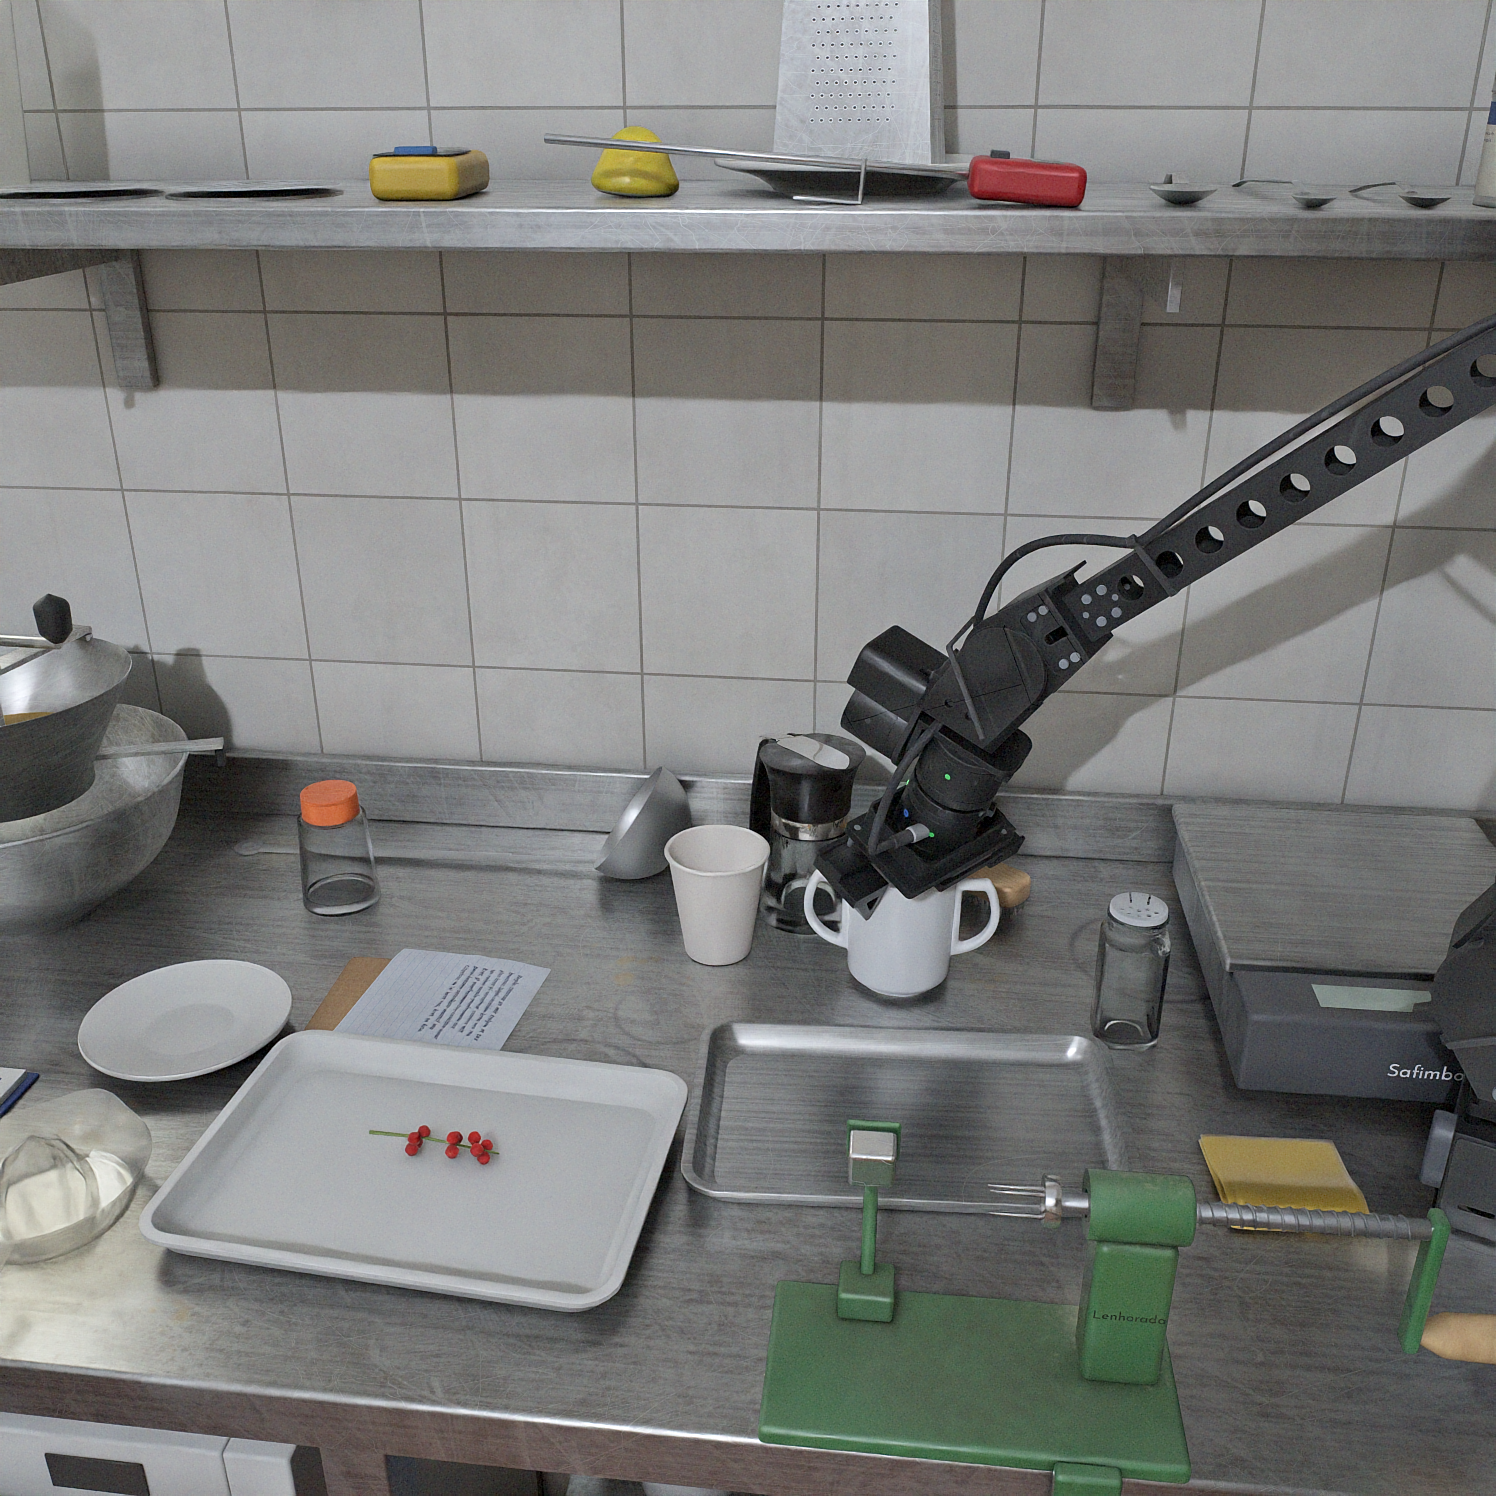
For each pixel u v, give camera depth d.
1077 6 1.013
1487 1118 0.839
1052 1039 1.000
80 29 1.099
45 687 1.215
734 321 1.130
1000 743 0.913
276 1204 0.873
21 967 1.115
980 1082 0.979
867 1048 1.008
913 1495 0.724
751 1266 0.830
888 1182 0.738
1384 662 1.179
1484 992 0.805
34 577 1.295
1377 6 0.991
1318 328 1.081
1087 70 1.029
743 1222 0.862
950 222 0.819
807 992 1.082
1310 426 0.755
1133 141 1.044
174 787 1.154
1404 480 1.118
